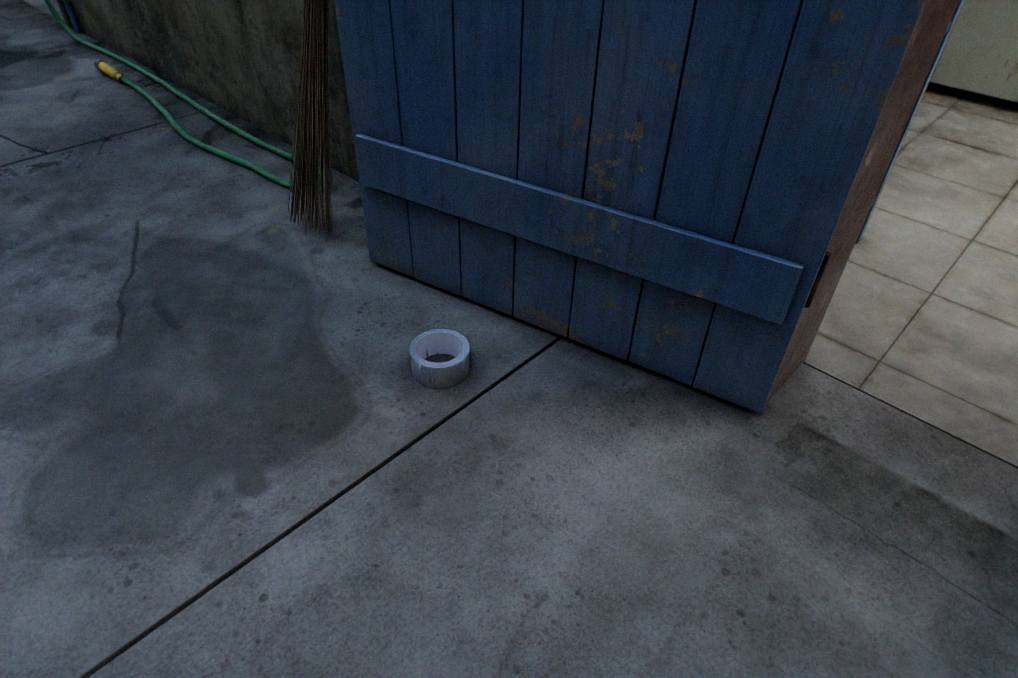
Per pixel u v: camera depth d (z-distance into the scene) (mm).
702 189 912
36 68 2315
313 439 1026
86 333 1212
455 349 1168
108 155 1790
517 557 875
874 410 1100
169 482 958
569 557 876
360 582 843
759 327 983
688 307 1033
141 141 1864
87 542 880
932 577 865
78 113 2011
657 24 822
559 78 932
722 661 775
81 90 2160
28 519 905
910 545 901
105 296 1300
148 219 1533
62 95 2122
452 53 1004
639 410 1089
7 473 964
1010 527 927
